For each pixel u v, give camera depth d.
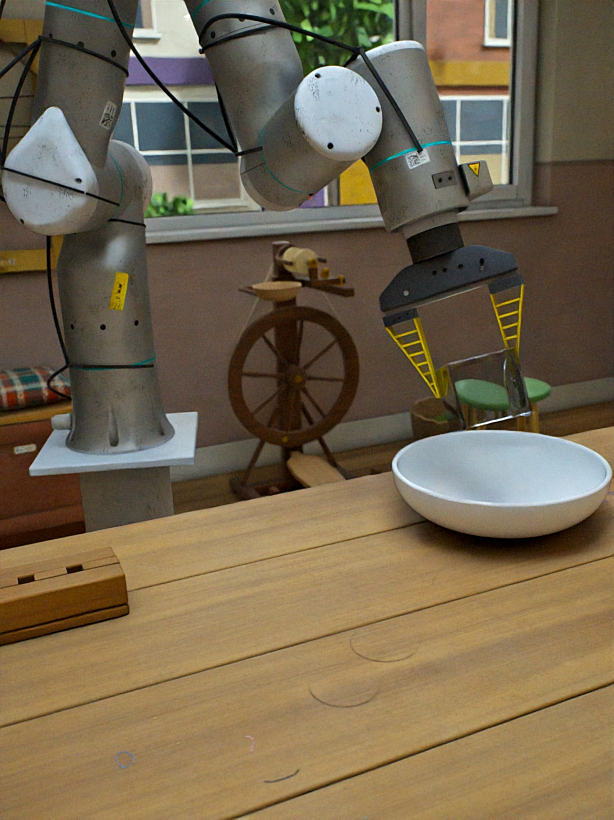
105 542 0.950
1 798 0.561
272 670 0.692
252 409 3.253
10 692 0.677
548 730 0.605
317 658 0.706
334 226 3.171
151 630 0.761
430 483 1.025
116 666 0.707
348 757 0.586
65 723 0.636
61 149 0.977
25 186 1.002
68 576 0.775
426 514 0.899
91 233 1.107
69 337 1.132
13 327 2.811
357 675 0.680
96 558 0.809
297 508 1.023
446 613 0.769
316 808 0.540
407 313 0.941
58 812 0.546
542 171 3.596
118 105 1.011
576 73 3.484
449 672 0.679
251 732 0.616
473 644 0.717
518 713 0.626
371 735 0.608
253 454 2.975
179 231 3.021
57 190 0.992
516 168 3.599
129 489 1.173
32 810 0.549
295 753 0.592
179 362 3.083
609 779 0.555
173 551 0.920
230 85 0.944
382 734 0.608
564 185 3.601
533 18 3.441
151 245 2.934
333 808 0.540
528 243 3.599
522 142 3.568
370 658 0.703
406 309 0.951
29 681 0.691
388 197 0.905
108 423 1.144
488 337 3.635
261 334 2.772
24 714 0.648
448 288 0.919
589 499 0.860
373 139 0.864
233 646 0.730
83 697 0.667
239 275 3.095
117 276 1.098
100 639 0.750
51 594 0.752
